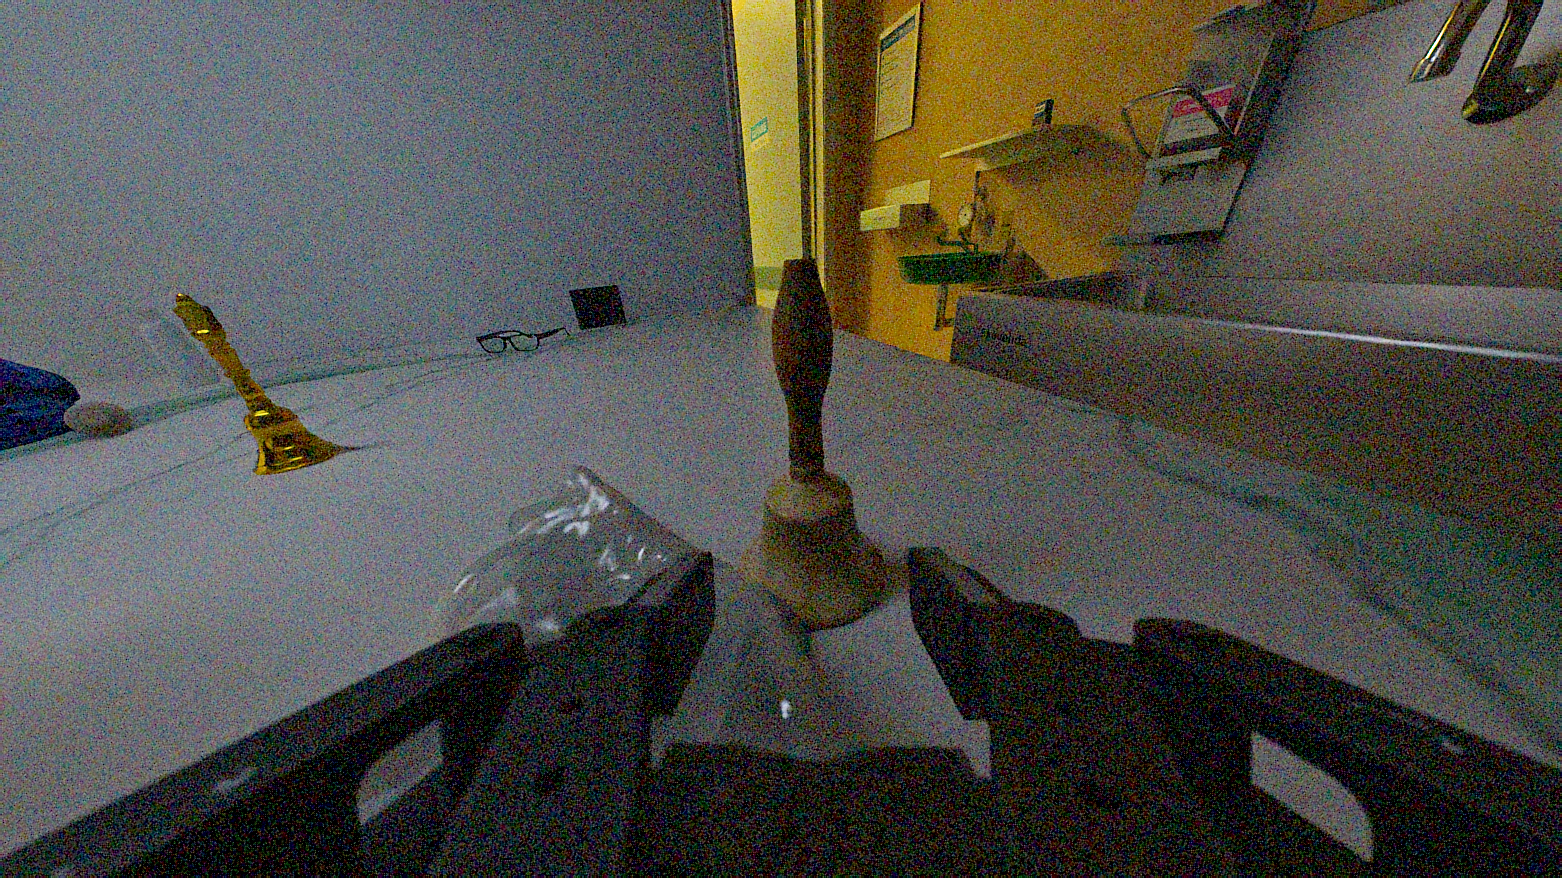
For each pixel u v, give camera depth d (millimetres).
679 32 928
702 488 307
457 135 863
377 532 282
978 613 71
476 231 939
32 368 514
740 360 641
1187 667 50
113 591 245
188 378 705
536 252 998
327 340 921
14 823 140
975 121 1256
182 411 584
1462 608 178
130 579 254
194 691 181
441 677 54
